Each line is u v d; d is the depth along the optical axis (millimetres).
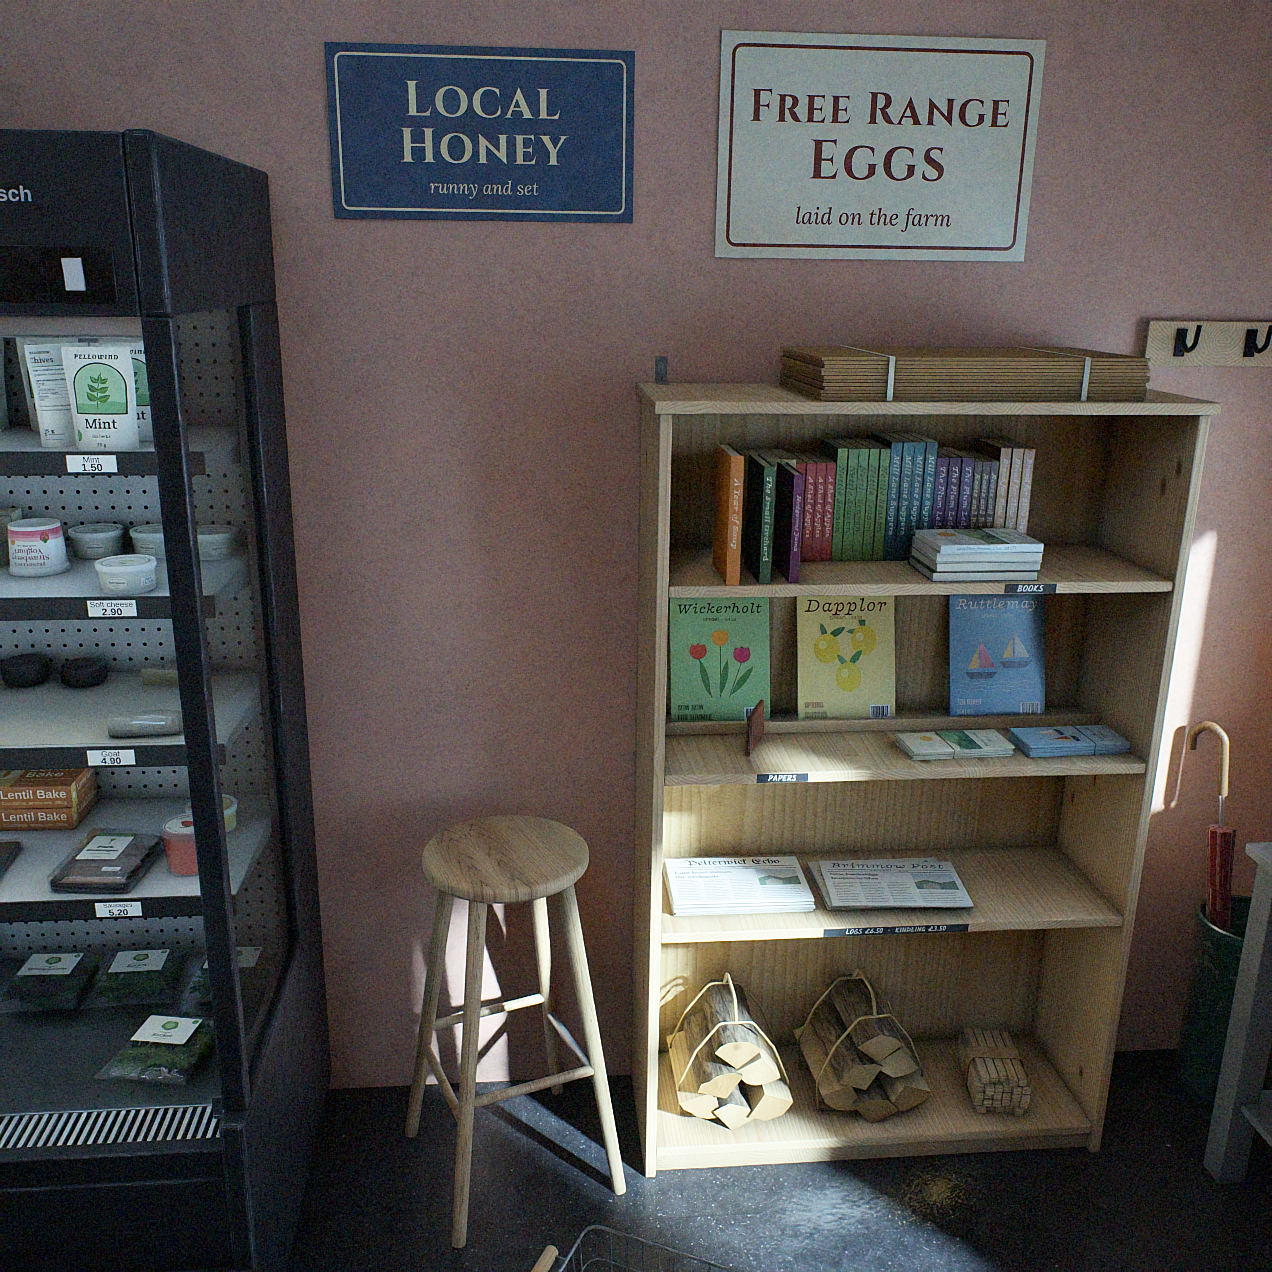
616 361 2392
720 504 2246
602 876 2723
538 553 2491
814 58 2256
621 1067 2876
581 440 2431
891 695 2570
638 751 2569
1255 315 2482
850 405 2102
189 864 2132
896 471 2346
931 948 2843
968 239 2379
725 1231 2419
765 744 2450
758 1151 2589
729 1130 2600
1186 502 2226
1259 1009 2438
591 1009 2411
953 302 2418
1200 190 2398
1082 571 2336
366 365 2350
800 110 2281
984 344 2449
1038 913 2490
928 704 2657
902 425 2469
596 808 2672
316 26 2170
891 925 2438
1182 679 2711
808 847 2734
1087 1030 2651
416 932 2721
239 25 2158
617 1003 2823
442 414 2391
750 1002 2841
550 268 2329
